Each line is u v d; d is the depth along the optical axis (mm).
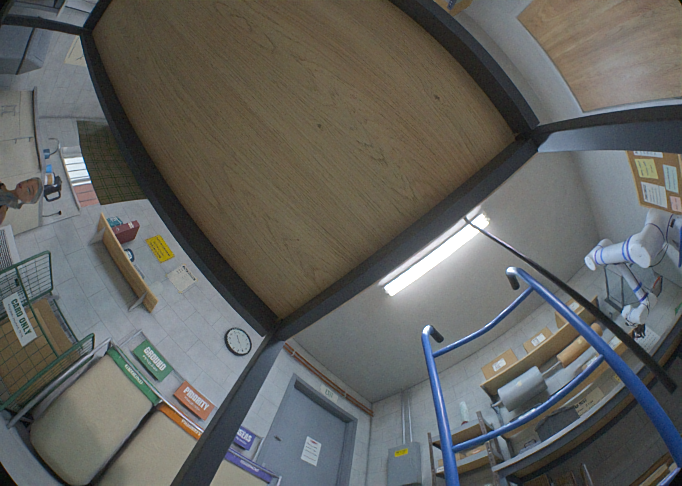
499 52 1501
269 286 474
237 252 463
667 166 487
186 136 409
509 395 1359
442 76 321
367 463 1910
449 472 250
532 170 1777
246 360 1932
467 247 2082
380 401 2766
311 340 2630
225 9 317
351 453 1900
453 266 2153
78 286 980
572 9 515
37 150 594
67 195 1129
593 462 436
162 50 354
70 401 387
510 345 2059
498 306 2198
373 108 354
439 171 368
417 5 247
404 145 365
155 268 1723
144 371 1106
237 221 444
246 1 309
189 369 1422
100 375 616
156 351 1245
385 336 2474
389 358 2560
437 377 490
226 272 451
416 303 2312
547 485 435
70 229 1080
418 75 327
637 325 656
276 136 388
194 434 811
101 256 1278
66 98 1079
